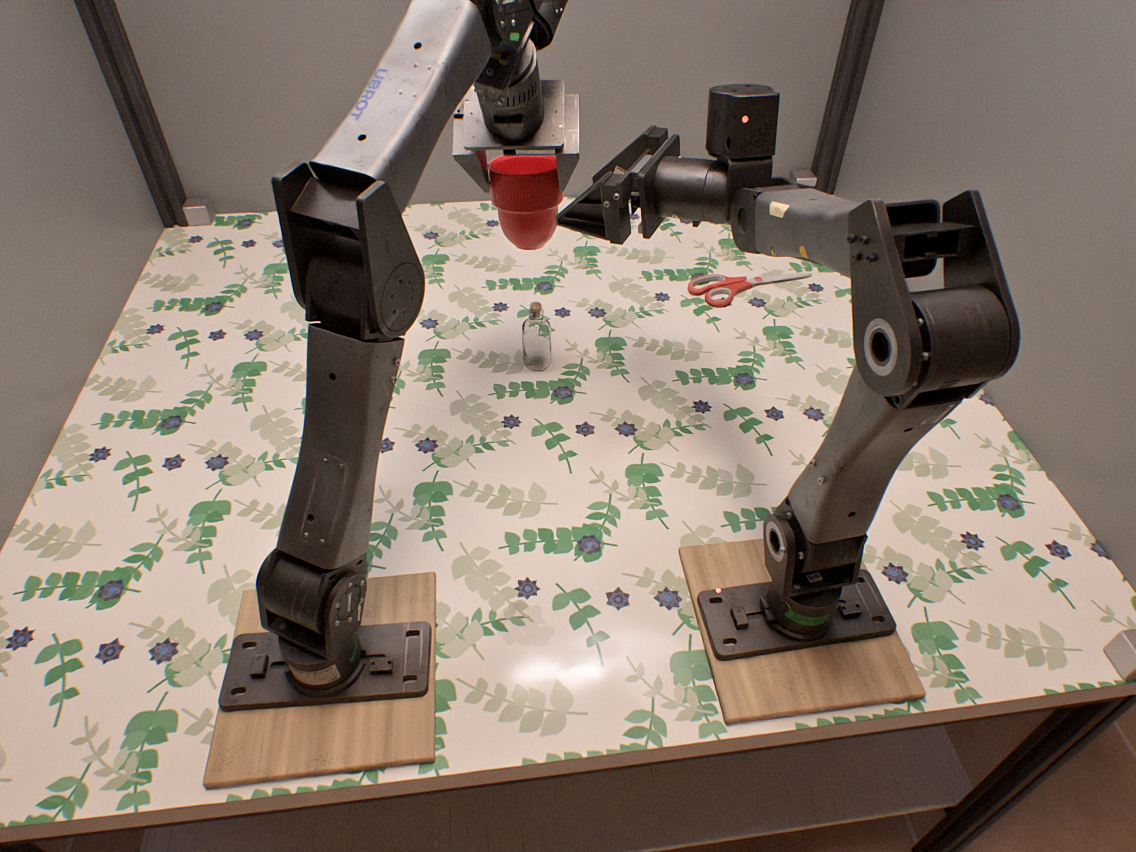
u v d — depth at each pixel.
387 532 0.846
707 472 0.921
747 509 0.880
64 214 0.992
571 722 0.694
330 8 1.140
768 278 1.215
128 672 0.719
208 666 0.725
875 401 0.517
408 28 0.566
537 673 0.728
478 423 0.974
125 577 0.795
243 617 0.753
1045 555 0.841
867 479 0.600
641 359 1.074
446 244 1.284
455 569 0.812
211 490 0.884
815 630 0.732
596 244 1.294
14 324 0.869
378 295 0.544
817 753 1.148
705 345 1.100
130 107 1.169
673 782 1.114
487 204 1.386
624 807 1.087
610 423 0.979
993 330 0.461
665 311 1.158
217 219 1.330
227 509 0.864
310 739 0.667
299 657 0.654
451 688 0.715
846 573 0.708
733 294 1.179
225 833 1.049
